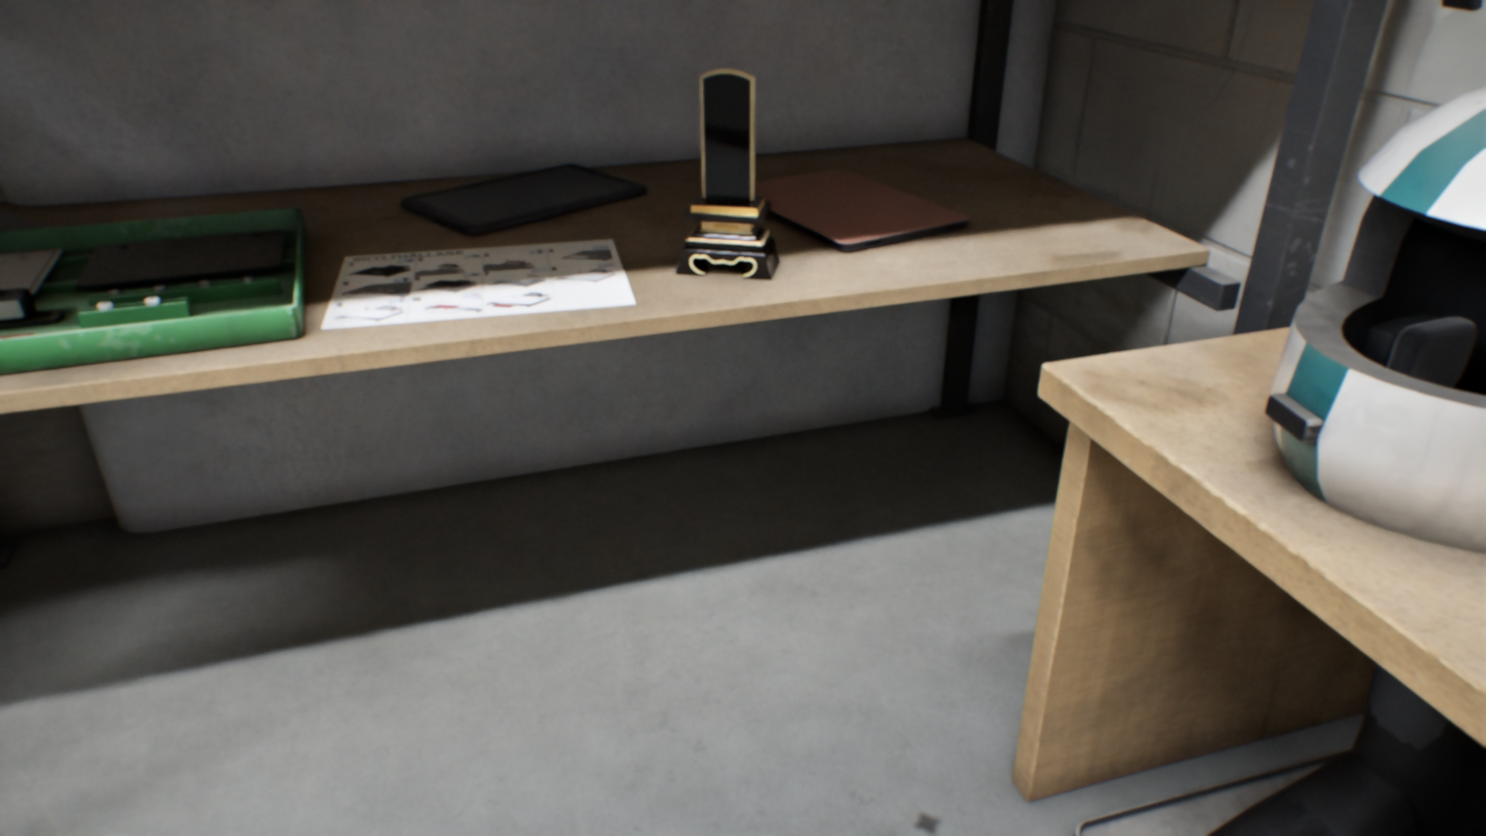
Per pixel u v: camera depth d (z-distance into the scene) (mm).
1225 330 1255
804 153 1449
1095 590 908
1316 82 940
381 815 1002
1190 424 749
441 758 1064
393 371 1425
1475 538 604
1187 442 726
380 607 1279
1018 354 1708
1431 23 959
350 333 891
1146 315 1388
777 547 1390
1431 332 696
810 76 1420
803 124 1447
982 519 1451
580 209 1205
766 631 1238
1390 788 868
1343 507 646
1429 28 962
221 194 1258
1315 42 936
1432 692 540
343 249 1084
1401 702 835
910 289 996
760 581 1324
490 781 1037
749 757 1064
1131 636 950
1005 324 1707
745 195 998
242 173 1259
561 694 1145
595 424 1557
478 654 1202
